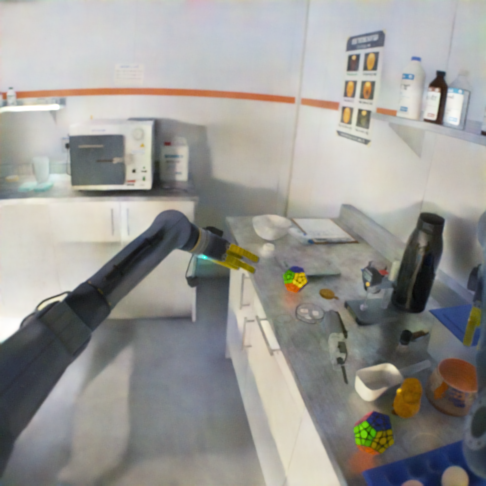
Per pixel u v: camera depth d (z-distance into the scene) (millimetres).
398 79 1444
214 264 3060
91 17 2073
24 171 2330
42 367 392
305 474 862
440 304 1170
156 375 1965
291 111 2671
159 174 2537
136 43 2224
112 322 2367
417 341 972
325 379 818
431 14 1178
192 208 2151
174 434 1606
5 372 322
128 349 2138
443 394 703
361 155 1809
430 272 1042
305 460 866
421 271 1044
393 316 1050
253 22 2333
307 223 1809
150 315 2463
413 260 1051
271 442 1185
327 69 2142
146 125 1944
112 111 2382
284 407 1045
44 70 2140
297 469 923
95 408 1676
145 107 2426
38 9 1965
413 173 1401
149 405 1755
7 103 2061
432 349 939
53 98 2111
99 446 1471
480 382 367
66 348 509
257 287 1195
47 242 2022
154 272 2266
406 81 1170
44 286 2129
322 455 763
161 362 2070
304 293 1182
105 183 1984
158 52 2286
